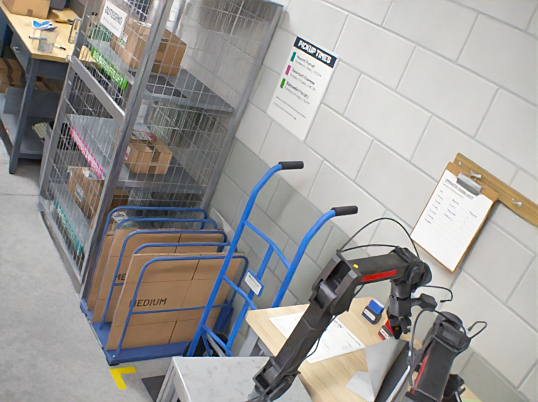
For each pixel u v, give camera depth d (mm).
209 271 2757
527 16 1752
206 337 2674
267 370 1426
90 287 2877
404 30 2157
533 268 1735
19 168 3967
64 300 2925
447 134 2005
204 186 3132
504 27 1821
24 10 4207
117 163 2667
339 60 2426
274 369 1419
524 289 1756
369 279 1367
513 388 1763
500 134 1839
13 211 3463
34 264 3089
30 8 4227
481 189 1836
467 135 1941
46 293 2916
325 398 1589
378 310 2027
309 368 1689
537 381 1698
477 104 1909
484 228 1882
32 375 2391
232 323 2966
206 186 3182
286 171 2674
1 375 2316
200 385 1456
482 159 1893
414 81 2121
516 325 1771
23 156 3838
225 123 2905
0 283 2835
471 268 1916
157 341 2828
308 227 2552
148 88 2682
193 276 2715
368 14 2300
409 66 2139
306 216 2564
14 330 2586
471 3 1921
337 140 2428
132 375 2639
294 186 2630
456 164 1955
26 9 4212
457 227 1902
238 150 2964
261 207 2808
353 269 1315
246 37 2940
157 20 2386
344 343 1871
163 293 2667
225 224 3035
